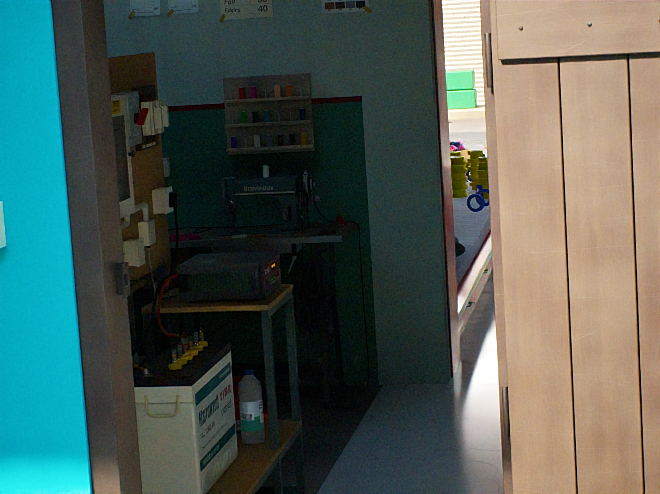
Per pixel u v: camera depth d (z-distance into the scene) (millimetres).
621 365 2702
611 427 2725
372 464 6261
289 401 7374
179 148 7585
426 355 7527
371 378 7587
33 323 2965
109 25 7558
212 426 5139
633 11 2595
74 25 2881
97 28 2958
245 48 7464
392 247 7481
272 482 6103
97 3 2963
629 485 2728
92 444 2990
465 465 6168
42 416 2988
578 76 2659
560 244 2713
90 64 2911
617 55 2628
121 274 2974
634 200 2653
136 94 5361
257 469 5287
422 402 7199
